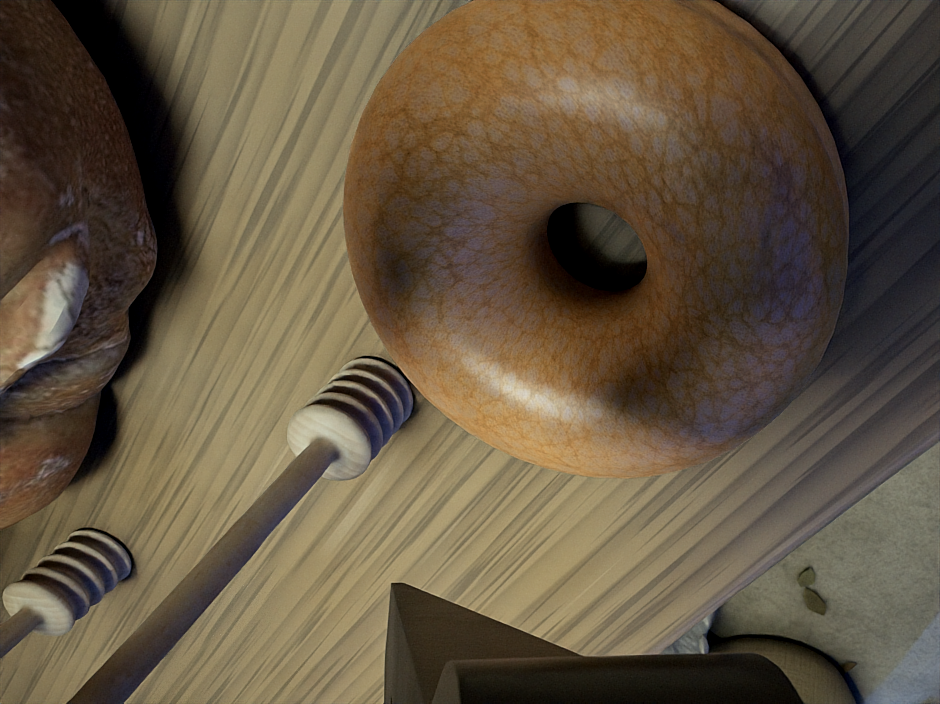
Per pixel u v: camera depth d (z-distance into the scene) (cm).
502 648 8.0
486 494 23.3
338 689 29.2
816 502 21.0
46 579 26.0
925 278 17.6
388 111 14.3
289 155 19.4
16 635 25.2
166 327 22.8
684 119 13.1
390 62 17.8
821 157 13.9
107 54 19.2
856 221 17.3
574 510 22.9
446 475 23.3
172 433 24.7
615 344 16.1
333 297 21.1
